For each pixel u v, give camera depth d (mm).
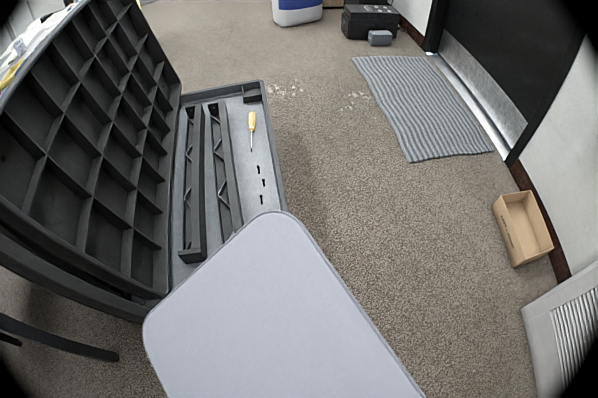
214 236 916
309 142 1352
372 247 1078
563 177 870
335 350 271
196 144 1024
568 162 826
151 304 704
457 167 1262
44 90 429
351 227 1124
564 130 817
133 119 847
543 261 979
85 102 615
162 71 1155
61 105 522
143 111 948
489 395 722
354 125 1405
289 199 1197
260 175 1033
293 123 1419
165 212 882
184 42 1949
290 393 276
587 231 737
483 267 1001
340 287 288
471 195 1179
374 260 1050
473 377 776
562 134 835
